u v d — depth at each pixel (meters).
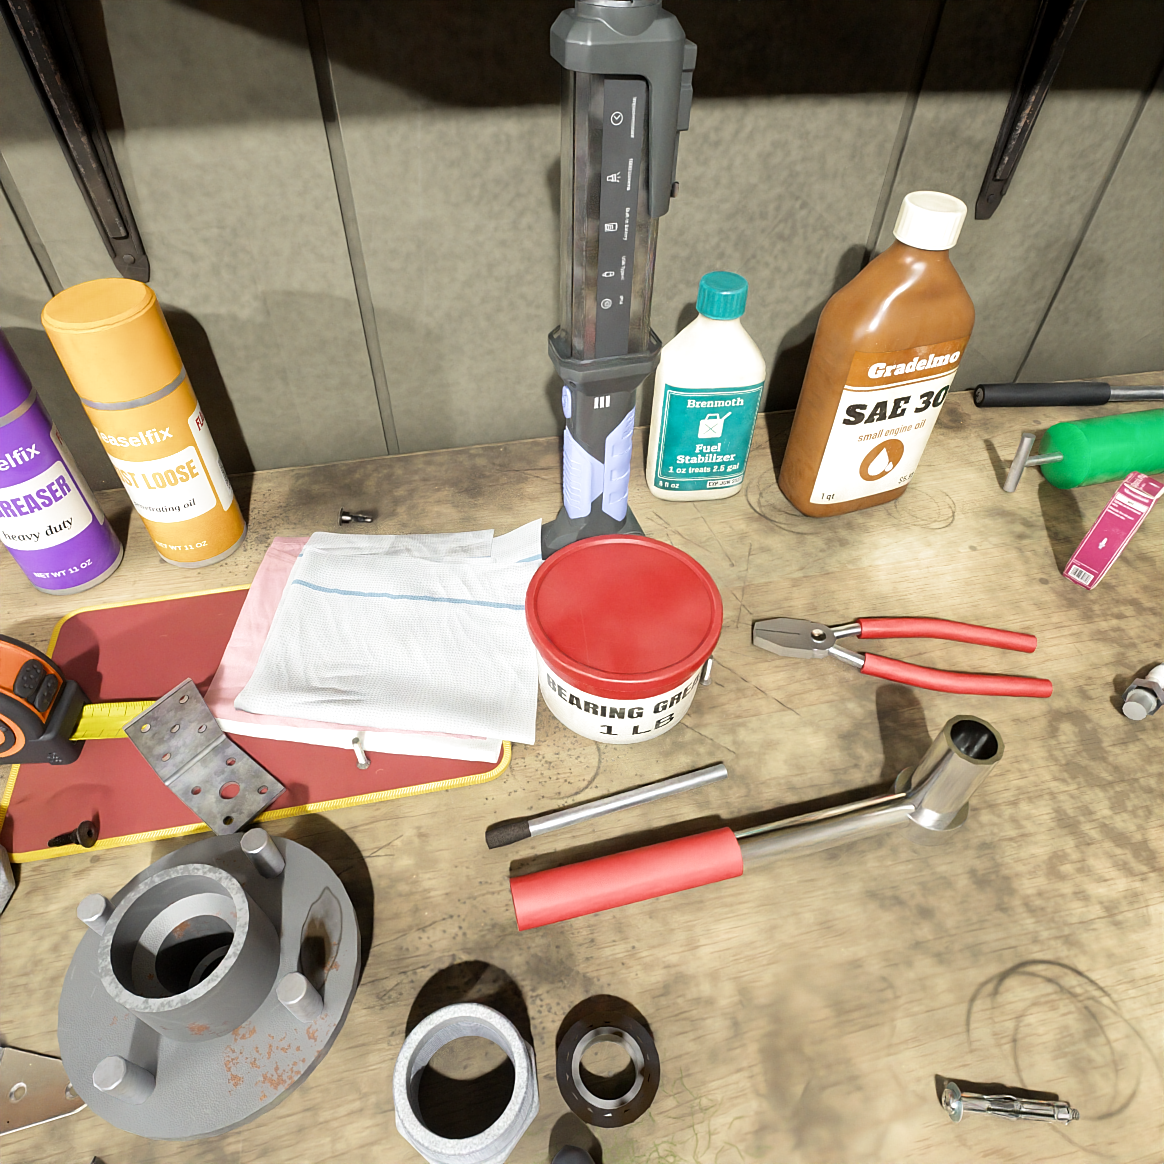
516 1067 0.327
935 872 0.425
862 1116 0.346
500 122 0.504
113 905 0.344
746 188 0.570
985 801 0.454
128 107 0.453
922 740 0.483
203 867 0.333
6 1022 0.364
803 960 0.392
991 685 0.498
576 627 0.444
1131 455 0.618
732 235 0.595
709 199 0.571
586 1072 0.357
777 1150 0.337
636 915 0.407
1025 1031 0.370
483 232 0.554
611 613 0.452
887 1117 0.345
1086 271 0.688
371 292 0.568
